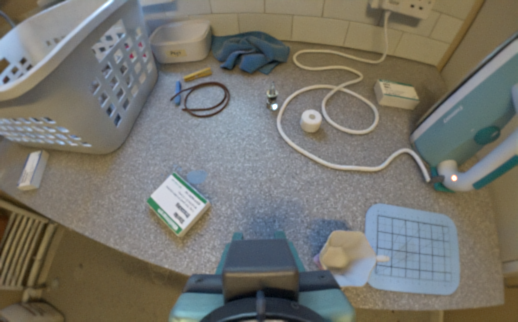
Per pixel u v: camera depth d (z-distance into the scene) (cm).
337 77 45.0
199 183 34.7
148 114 44.5
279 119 39.1
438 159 28.6
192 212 30.3
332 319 6.7
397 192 30.1
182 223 29.6
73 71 24.2
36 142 39.5
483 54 29.7
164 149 39.0
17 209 84.7
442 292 21.1
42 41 46.1
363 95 41.5
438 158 28.5
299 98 42.4
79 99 26.8
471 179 22.0
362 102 40.5
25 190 37.7
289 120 39.6
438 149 27.6
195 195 31.6
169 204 31.3
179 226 29.4
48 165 40.6
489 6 25.0
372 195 30.5
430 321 75.3
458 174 25.0
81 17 40.5
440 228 25.8
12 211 86.9
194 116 42.5
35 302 95.3
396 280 23.5
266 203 31.9
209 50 54.4
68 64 23.0
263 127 39.3
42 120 27.1
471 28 32.1
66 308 96.6
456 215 26.4
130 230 31.5
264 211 31.3
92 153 40.0
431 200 28.5
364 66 46.6
